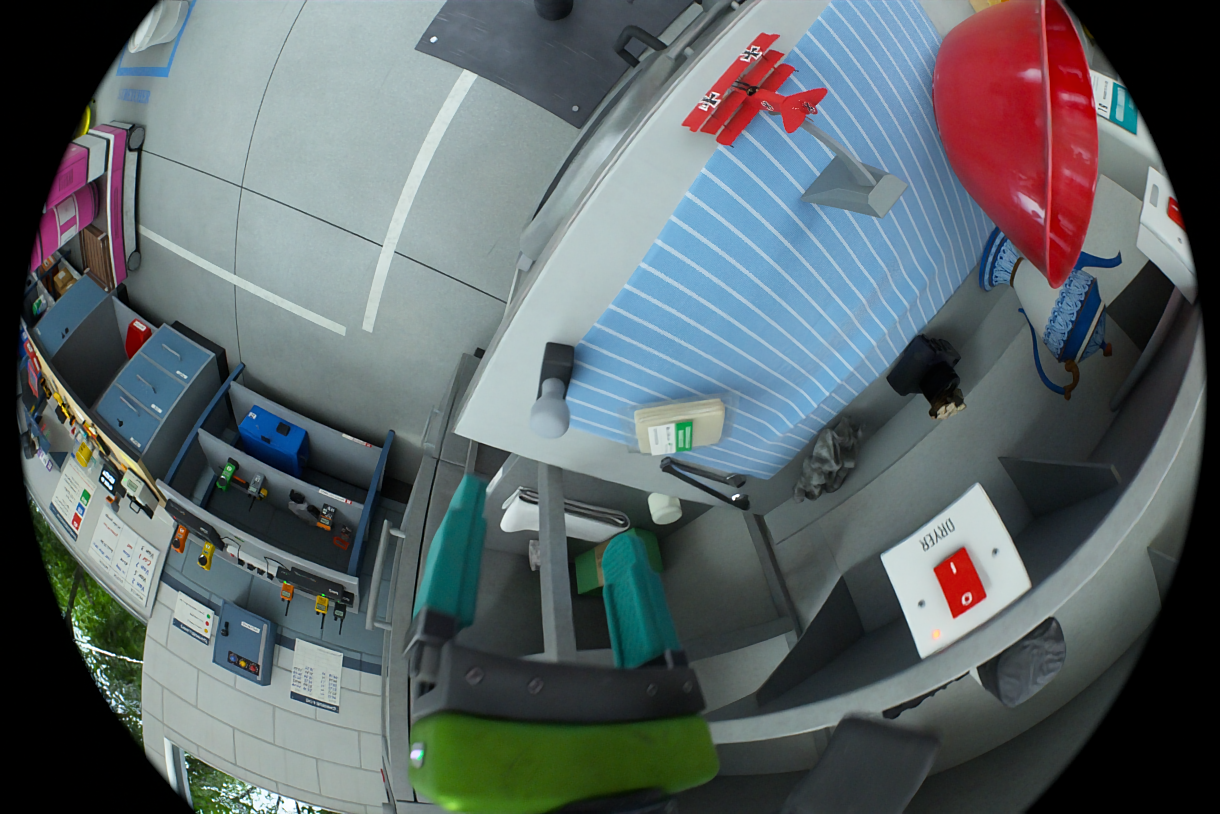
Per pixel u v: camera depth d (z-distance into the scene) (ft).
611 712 0.234
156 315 2.308
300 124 1.939
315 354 3.968
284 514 4.032
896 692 0.343
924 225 0.787
